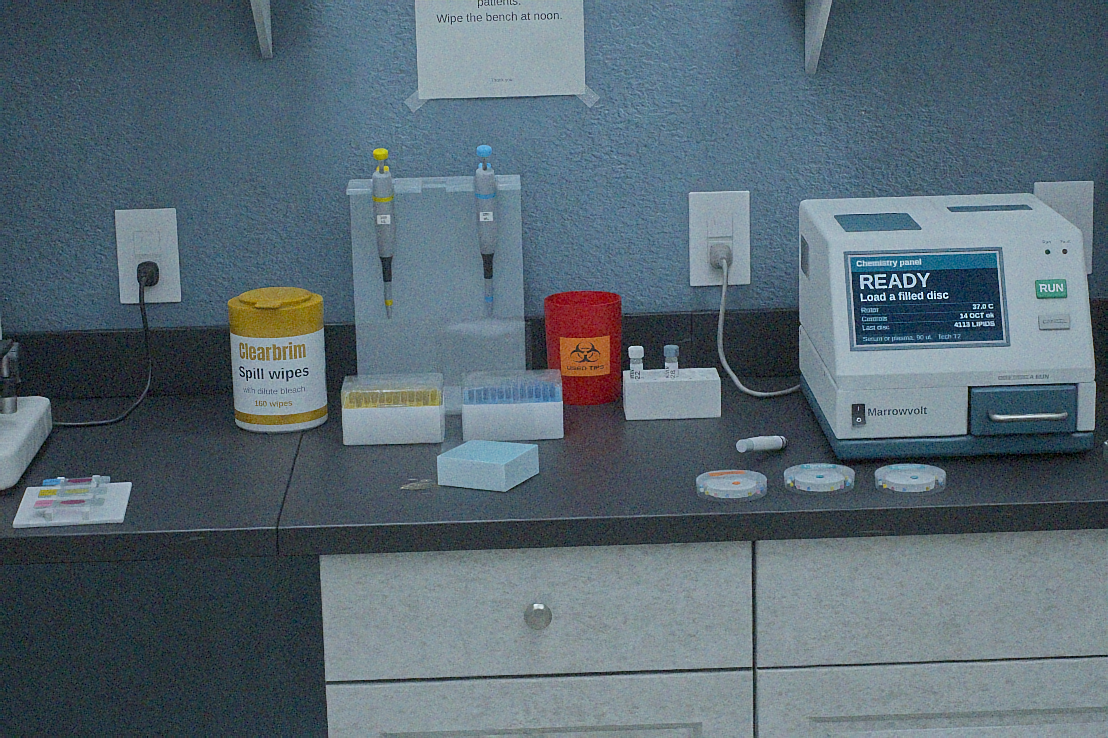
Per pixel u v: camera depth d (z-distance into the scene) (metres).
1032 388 2.916
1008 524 2.785
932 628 2.838
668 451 3.029
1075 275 2.951
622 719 2.852
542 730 2.856
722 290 3.287
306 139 3.320
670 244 3.365
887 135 3.340
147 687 3.483
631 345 3.375
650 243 3.364
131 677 3.479
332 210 3.342
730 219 3.353
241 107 3.308
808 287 3.155
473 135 3.325
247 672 3.482
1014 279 2.949
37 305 3.359
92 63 3.289
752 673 2.846
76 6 3.272
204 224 3.341
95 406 3.325
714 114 3.327
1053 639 2.845
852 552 2.815
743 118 3.330
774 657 2.840
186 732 3.499
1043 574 2.827
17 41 3.280
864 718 2.864
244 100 3.306
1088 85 3.333
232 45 3.289
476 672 2.834
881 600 2.829
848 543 2.813
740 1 3.295
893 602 2.830
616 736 2.864
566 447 3.059
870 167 3.349
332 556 2.799
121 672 3.477
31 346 3.353
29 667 3.471
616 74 3.312
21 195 3.325
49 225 3.335
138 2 3.273
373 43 3.294
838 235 2.966
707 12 3.297
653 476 2.922
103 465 3.033
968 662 2.851
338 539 2.767
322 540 2.767
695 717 2.854
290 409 3.153
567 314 3.234
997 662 2.850
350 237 3.350
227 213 3.338
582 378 3.252
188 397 3.361
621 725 2.854
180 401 3.340
